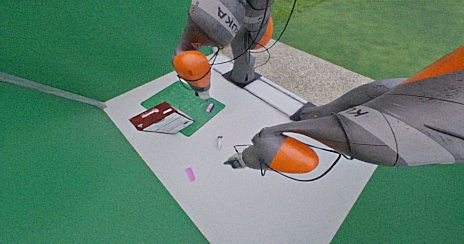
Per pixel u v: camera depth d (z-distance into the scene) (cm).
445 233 33.3
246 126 72.2
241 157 34.0
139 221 36.5
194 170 60.1
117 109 76.8
